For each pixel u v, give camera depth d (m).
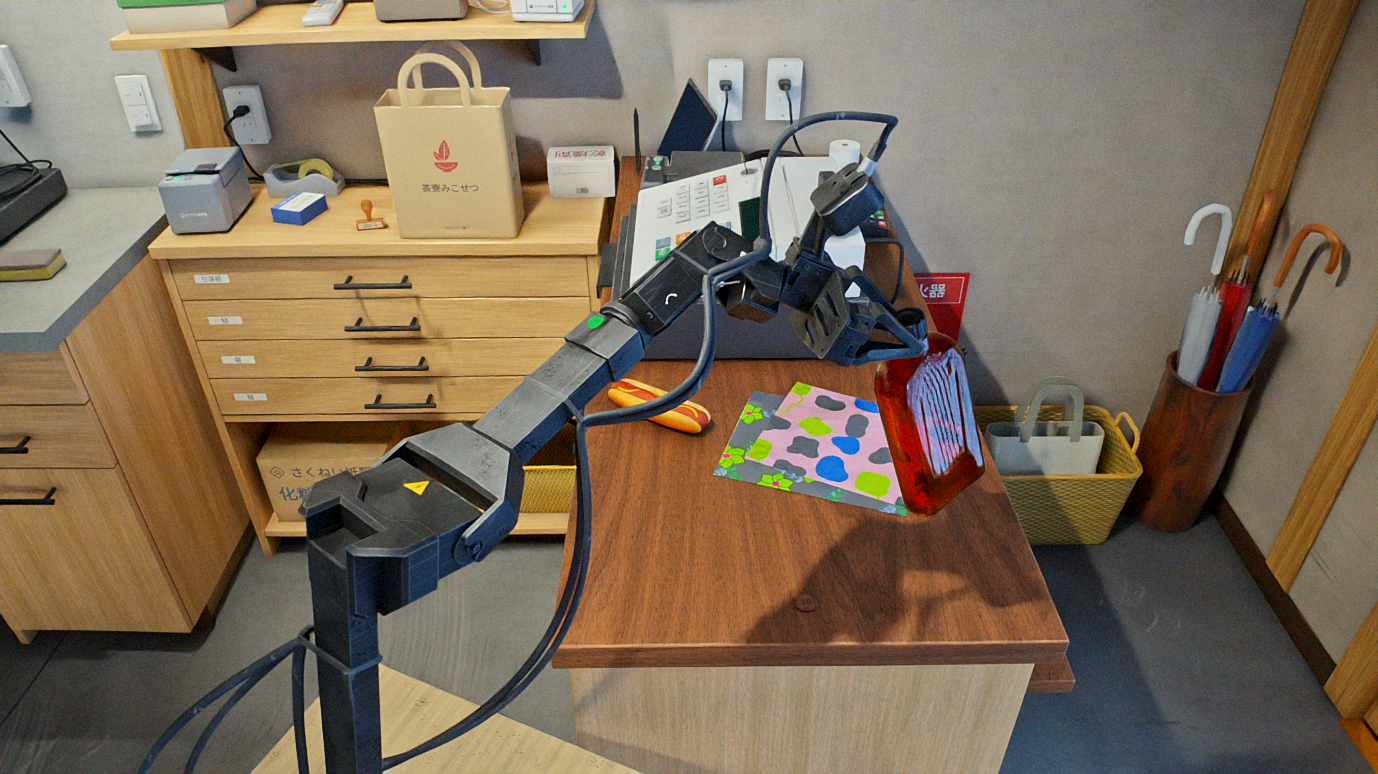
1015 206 2.067
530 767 0.893
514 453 0.606
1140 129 1.965
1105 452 2.326
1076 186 2.040
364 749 0.604
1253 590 2.151
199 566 2.030
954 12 1.830
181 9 1.634
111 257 1.742
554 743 0.915
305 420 2.034
